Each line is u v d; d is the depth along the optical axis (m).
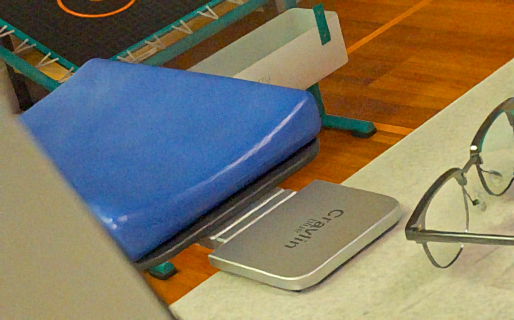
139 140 0.855
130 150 0.844
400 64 2.913
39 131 0.916
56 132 0.906
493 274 0.684
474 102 0.871
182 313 0.730
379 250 0.736
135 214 0.749
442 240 0.656
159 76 0.922
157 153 0.829
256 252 0.746
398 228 0.752
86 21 2.522
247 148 0.802
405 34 3.061
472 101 0.873
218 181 0.785
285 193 0.801
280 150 0.811
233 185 0.791
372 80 2.875
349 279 0.717
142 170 0.809
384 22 3.162
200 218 0.787
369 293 0.699
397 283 0.701
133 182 0.793
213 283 0.751
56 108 0.945
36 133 0.914
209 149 0.814
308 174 2.557
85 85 0.959
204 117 0.853
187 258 2.385
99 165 0.831
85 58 2.430
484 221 0.733
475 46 2.896
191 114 0.863
